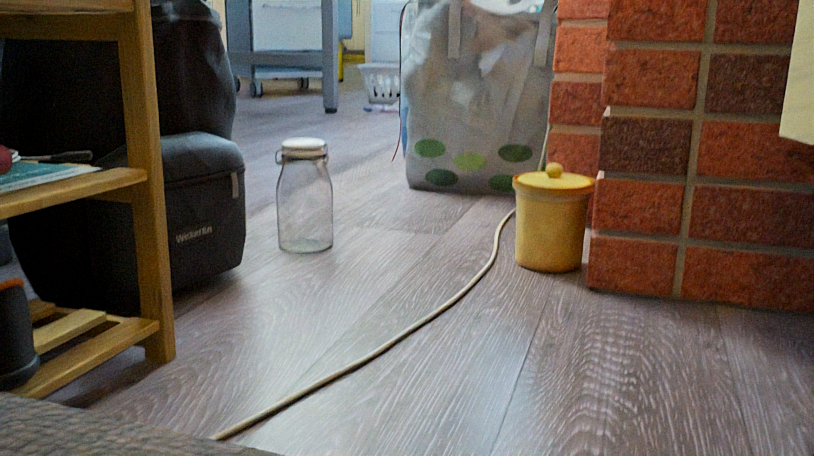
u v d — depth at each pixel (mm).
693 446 554
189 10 821
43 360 683
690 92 789
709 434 571
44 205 524
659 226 836
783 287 811
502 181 1373
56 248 754
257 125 2365
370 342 732
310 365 680
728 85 775
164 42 793
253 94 3304
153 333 676
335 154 1833
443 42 1339
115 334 635
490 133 1346
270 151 1866
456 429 574
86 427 185
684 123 799
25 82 722
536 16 1295
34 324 727
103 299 801
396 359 694
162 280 660
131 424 189
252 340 733
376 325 774
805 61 596
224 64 883
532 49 1305
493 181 1378
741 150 788
